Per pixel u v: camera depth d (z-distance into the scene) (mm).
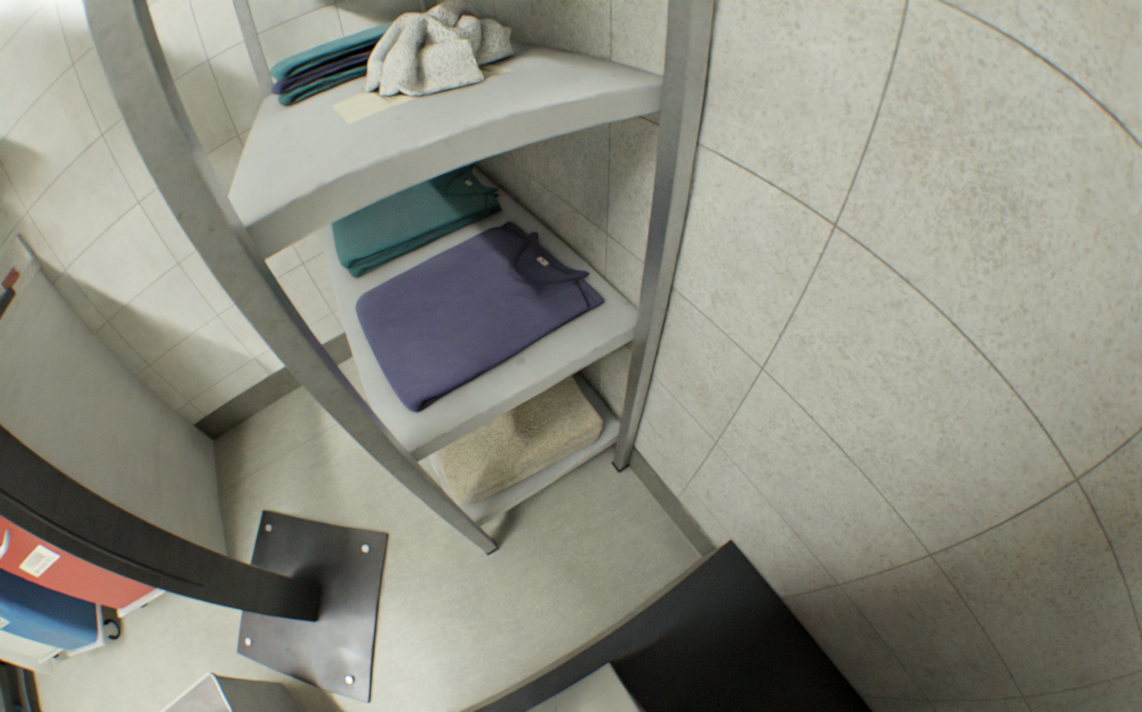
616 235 561
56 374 389
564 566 844
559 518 914
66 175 325
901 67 147
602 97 284
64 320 444
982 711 173
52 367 378
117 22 52
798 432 412
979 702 183
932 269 202
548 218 724
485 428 791
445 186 797
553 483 968
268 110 435
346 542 864
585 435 797
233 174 654
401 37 302
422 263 661
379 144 244
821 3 164
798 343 361
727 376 491
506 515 923
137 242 563
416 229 694
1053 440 132
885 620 354
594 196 557
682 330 534
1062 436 124
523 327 565
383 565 840
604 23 344
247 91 553
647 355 595
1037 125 83
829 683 472
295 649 681
